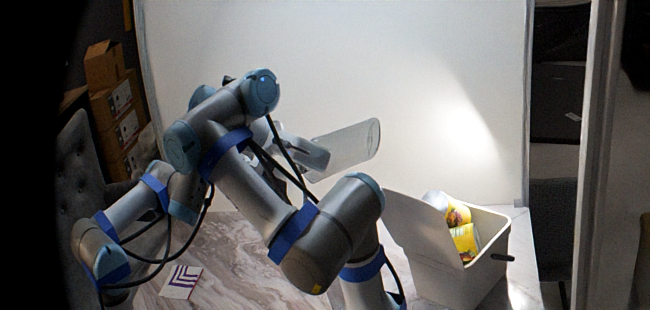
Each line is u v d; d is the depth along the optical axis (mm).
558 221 1613
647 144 3519
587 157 398
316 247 493
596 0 337
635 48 4817
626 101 4120
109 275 399
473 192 1355
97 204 1424
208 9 899
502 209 1375
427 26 1093
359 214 572
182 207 567
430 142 1251
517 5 1116
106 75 2010
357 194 583
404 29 1083
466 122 1244
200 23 908
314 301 994
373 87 1138
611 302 2228
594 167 410
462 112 1228
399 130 1214
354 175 604
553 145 3387
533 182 1492
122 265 428
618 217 2774
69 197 1214
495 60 1176
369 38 1072
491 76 1196
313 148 658
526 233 1299
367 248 603
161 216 562
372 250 614
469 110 1229
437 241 891
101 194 1461
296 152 636
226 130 471
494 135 1280
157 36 872
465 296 1005
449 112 1220
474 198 1365
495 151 1304
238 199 459
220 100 468
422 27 1092
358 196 582
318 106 1124
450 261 936
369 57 1096
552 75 2391
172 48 908
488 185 1353
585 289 479
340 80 1106
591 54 359
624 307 2209
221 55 973
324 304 993
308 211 517
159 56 902
